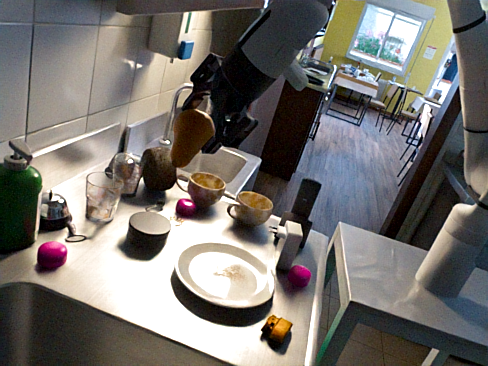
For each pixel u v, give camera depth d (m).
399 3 8.852
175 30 1.077
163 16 1.071
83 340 0.658
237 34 1.996
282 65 0.552
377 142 6.641
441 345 0.839
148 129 1.297
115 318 0.631
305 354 0.681
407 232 2.597
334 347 0.874
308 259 0.956
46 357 0.686
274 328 0.687
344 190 4.133
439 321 0.850
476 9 0.710
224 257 0.840
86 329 0.649
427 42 9.013
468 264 0.911
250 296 0.753
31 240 0.706
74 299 0.638
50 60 0.770
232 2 0.855
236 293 0.749
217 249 0.853
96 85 0.952
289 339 0.701
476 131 0.805
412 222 2.568
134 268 0.744
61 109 0.857
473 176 0.874
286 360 0.657
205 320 0.682
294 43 0.530
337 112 7.989
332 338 0.865
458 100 2.313
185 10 0.880
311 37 0.534
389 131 7.403
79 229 0.797
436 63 9.121
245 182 1.296
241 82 0.564
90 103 0.955
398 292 0.904
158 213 0.937
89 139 0.972
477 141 0.838
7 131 0.728
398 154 6.323
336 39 9.376
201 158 1.538
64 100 0.856
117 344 0.646
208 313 0.698
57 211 0.768
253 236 0.974
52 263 0.678
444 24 8.825
